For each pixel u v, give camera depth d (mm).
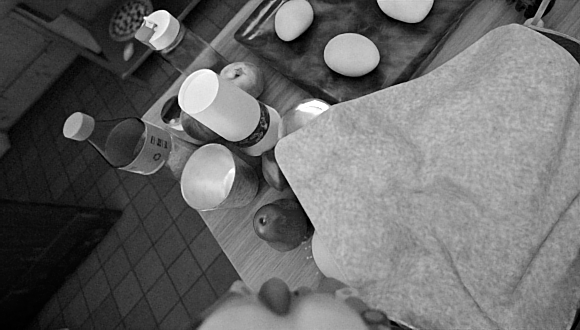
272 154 468
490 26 455
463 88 401
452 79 442
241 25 616
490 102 377
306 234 437
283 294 195
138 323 1424
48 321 1612
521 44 385
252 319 122
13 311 1503
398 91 439
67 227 1462
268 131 487
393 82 473
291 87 544
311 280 412
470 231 360
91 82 2294
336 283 230
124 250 1608
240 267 454
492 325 328
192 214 1542
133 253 1581
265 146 500
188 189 445
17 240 1341
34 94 2434
